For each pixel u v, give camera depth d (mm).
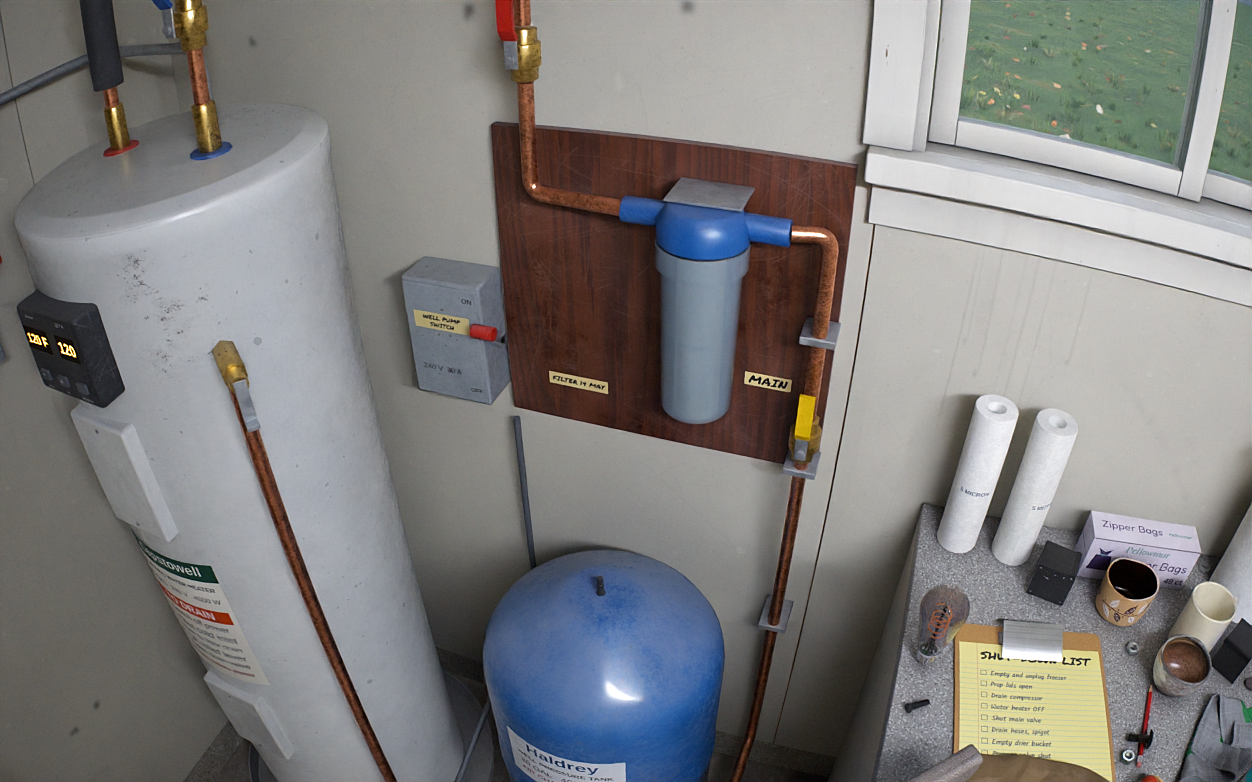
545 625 1244
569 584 1284
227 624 1199
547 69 1129
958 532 1186
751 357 1255
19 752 1162
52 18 1043
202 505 1058
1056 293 1046
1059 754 894
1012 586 1144
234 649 1238
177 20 854
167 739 1593
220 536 1094
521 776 1355
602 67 1102
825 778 1821
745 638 1629
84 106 1169
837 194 1073
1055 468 1067
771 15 987
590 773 1228
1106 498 1180
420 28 1153
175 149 993
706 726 1303
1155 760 862
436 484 1686
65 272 852
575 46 1097
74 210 858
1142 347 1034
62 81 1106
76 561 1321
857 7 944
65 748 1284
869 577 1433
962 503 1159
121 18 1187
